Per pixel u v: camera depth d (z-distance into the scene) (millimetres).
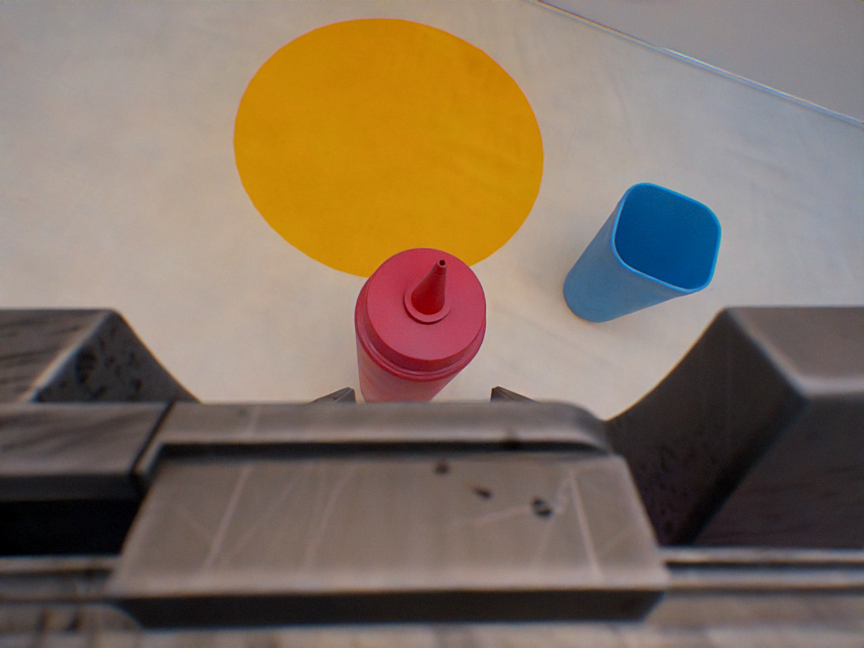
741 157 434
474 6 447
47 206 338
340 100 397
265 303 337
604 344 361
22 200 337
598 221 394
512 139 407
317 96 395
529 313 361
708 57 455
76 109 363
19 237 329
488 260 370
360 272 353
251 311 334
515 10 452
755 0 401
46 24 382
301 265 349
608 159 414
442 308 166
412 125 399
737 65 453
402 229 368
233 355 323
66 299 321
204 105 379
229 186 360
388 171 382
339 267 352
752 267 399
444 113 406
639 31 454
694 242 301
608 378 353
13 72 366
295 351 330
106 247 335
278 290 341
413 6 438
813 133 453
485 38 437
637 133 427
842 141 455
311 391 323
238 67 393
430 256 175
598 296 316
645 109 436
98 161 353
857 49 410
